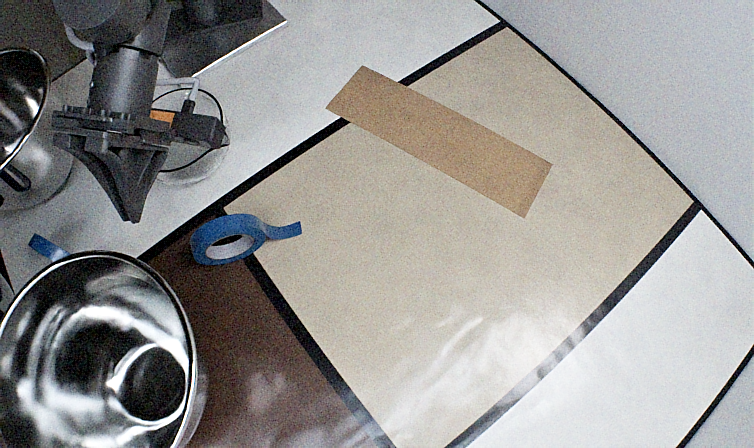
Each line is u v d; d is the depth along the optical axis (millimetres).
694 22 462
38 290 403
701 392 511
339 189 626
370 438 504
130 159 380
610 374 526
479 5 764
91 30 275
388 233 601
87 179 638
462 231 601
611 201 616
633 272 576
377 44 726
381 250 592
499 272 579
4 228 608
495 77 699
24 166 489
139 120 343
